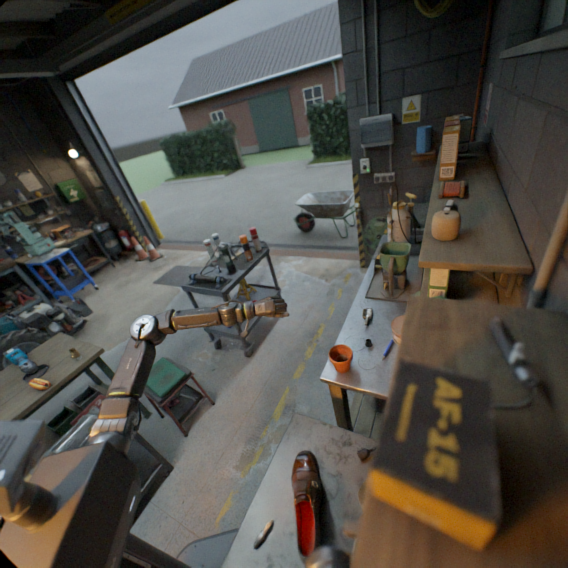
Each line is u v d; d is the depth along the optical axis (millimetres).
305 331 2747
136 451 1885
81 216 5172
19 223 3633
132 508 705
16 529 538
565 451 291
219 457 1869
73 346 1932
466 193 1032
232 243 5042
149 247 5026
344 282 3320
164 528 1591
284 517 828
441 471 237
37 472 634
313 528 774
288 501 860
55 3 3014
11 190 4307
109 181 4796
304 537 760
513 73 1046
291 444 1006
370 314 1532
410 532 262
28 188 4477
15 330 2907
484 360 398
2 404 1584
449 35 1994
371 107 2458
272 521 826
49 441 1963
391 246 1671
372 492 294
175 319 919
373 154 2680
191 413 2063
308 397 2125
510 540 245
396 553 253
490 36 1971
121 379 822
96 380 2336
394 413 287
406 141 2495
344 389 1335
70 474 614
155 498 1732
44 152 4583
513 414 331
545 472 280
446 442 255
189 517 1611
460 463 239
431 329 467
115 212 5076
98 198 5034
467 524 227
